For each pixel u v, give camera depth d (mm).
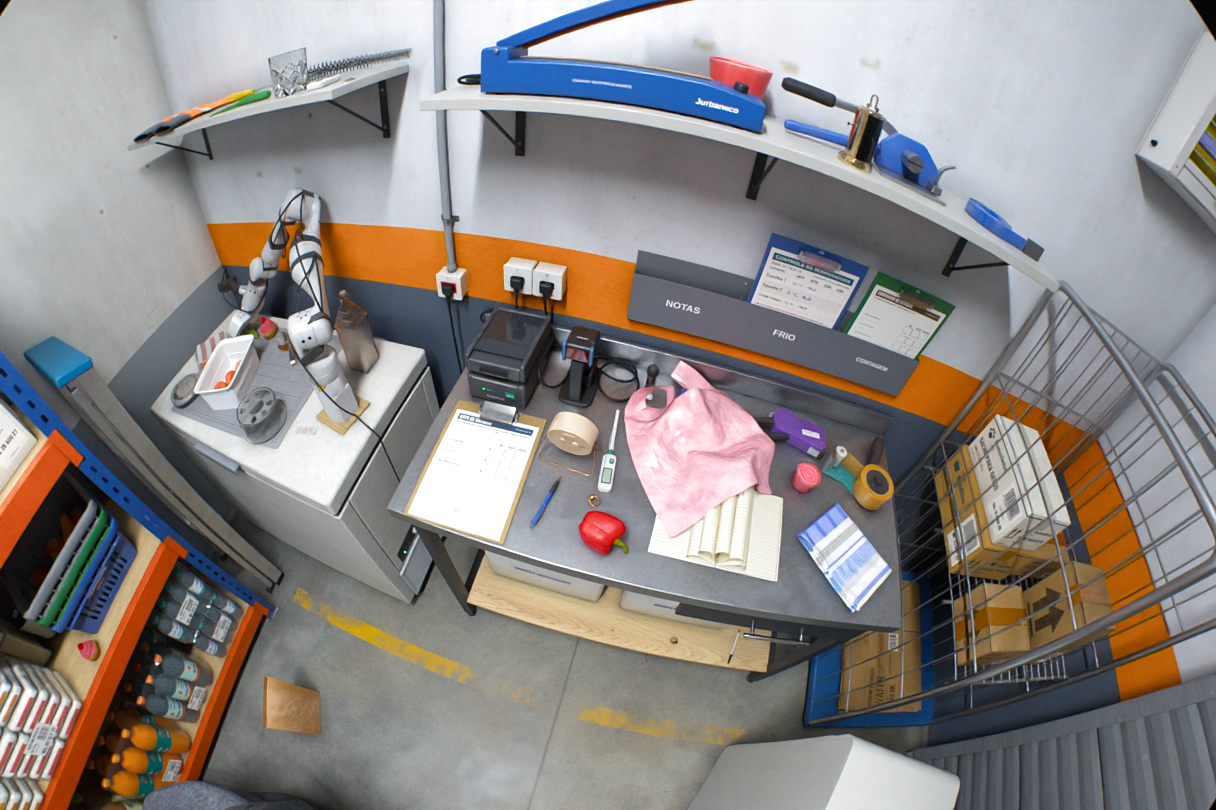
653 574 885
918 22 439
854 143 516
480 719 1366
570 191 926
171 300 1117
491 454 1025
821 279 883
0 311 447
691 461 1036
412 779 1168
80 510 706
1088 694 619
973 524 874
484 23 646
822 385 1144
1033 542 756
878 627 824
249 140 896
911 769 610
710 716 1436
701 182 841
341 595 1580
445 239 1061
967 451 987
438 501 936
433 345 1403
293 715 1080
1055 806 510
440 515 916
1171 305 502
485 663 1509
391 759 1202
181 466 1319
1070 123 415
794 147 539
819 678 1387
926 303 807
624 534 937
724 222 895
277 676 1295
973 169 597
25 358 554
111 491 678
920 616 1535
